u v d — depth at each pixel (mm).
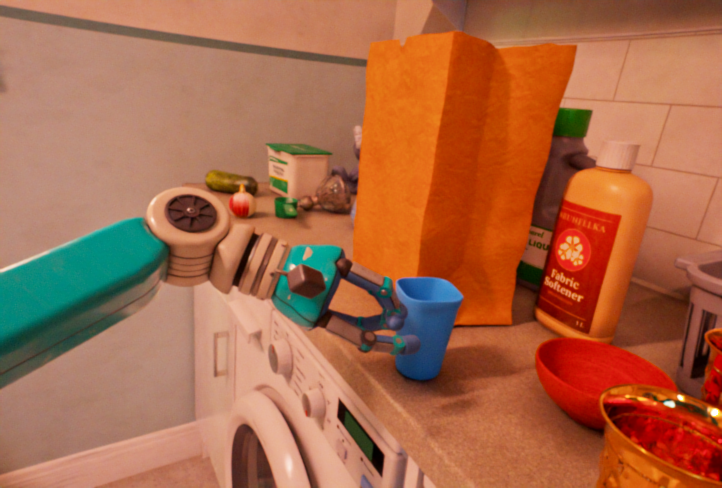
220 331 1186
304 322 429
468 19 1212
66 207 1216
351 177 1403
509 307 669
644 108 862
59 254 362
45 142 1154
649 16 857
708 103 783
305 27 1348
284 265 430
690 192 812
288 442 763
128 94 1199
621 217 578
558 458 441
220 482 1314
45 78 1117
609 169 595
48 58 1109
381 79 696
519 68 563
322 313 424
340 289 745
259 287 429
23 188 1164
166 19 1188
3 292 334
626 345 658
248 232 432
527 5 1063
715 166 781
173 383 1510
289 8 1313
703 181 796
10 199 1160
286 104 1391
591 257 607
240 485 1023
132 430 1498
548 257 671
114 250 378
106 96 1180
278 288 428
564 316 647
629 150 583
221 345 1189
